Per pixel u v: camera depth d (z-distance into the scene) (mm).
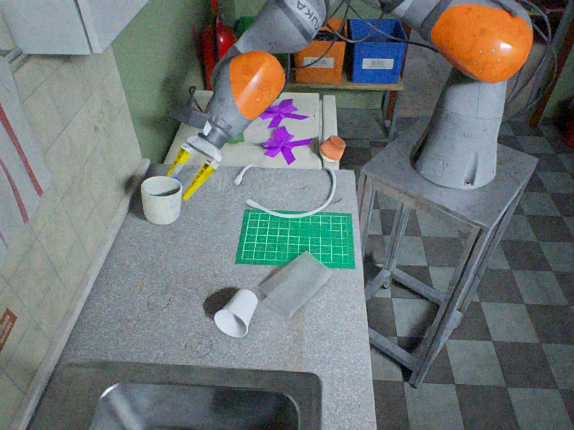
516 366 1759
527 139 2952
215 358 816
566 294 2017
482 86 1084
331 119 1553
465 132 1099
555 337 1854
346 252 1004
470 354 1799
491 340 1846
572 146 2866
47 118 784
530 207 2453
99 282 946
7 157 590
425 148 1199
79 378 784
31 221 750
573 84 2868
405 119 3139
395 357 1662
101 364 803
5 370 696
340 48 2405
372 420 733
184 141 1447
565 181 2622
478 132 1094
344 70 2678
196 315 885
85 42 692
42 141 772
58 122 819
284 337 848
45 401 752
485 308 1963
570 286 2050
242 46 1029
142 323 871
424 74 3663
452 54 969
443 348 1820
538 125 3081
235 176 1214
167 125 1483
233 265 980
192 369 796
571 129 2818
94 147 963
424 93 3421
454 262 2161
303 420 731
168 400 815
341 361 811
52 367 793
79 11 667
